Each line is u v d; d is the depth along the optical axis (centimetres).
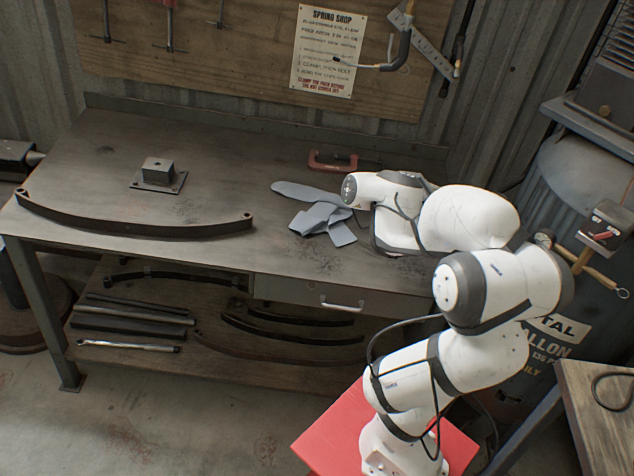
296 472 187.4
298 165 177.5
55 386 199.3
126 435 189.0
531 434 142.4
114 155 169.0
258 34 162.8
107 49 170.4
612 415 116.9
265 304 208.2
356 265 146.6
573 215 131.9
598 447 110.7
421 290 142.8
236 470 185.2
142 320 197.7
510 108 176.2
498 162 193.8
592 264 134.1
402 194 108.5
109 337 190.6
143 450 186.1
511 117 178.4
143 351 188.2
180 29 163.7
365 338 204.7
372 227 113.3
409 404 95.8
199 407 200.6
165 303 204.8
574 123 133.1
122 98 183.6
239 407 202.7
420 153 188.8
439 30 157.1
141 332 190.8
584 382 122.5
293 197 164.2
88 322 189.6
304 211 160.6
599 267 133.6
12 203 147.4
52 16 168.9
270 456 190.4
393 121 186.4
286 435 196.9
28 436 184.4
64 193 153.0
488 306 73.1
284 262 144.0
